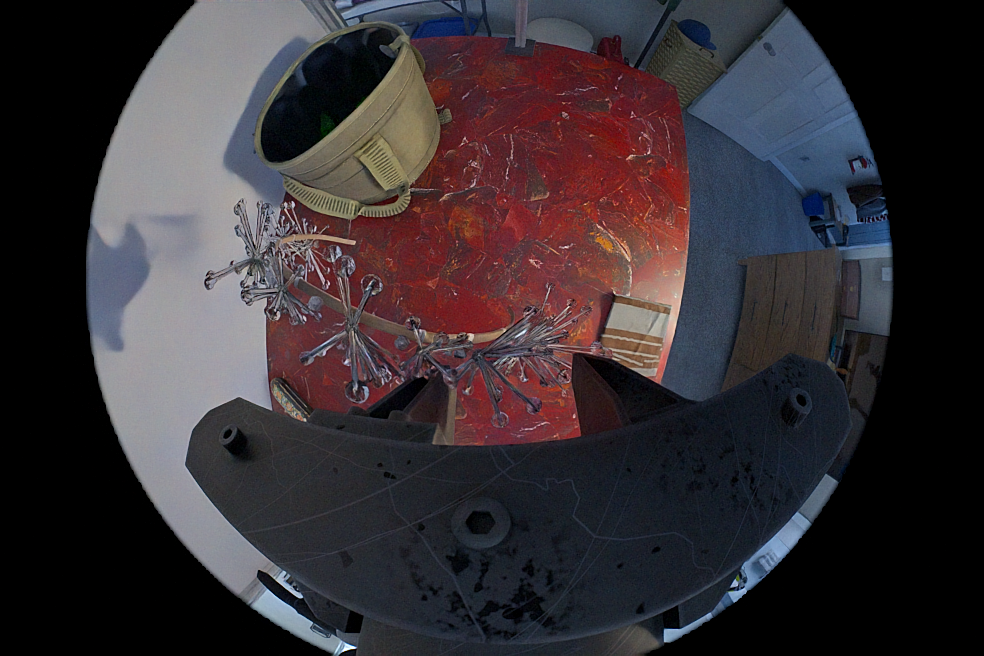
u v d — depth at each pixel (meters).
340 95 0.319
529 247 0.368
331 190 0.296
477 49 0.374
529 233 0.368
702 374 1.098
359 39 0.219
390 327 0.064
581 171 0.362
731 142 1.063
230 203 0.265
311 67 0.227
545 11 0.841
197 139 0.142
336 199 0.335
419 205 0.380
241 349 0.330
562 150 0.364
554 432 0.364
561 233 0.365
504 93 0.370
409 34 0.921
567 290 0.364
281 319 0.402
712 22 0.371
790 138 0.571
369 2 0.483
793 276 0.577
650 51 0.864
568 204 0.364
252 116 0.240
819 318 0.359
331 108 0.332
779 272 0.688
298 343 0.399
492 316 0.372
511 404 0.370
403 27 0.934
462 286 0.375
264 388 0.392
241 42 0.112
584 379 0.070
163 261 0.132
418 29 0.918
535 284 0.367
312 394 0.397
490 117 0.372
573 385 0.086
